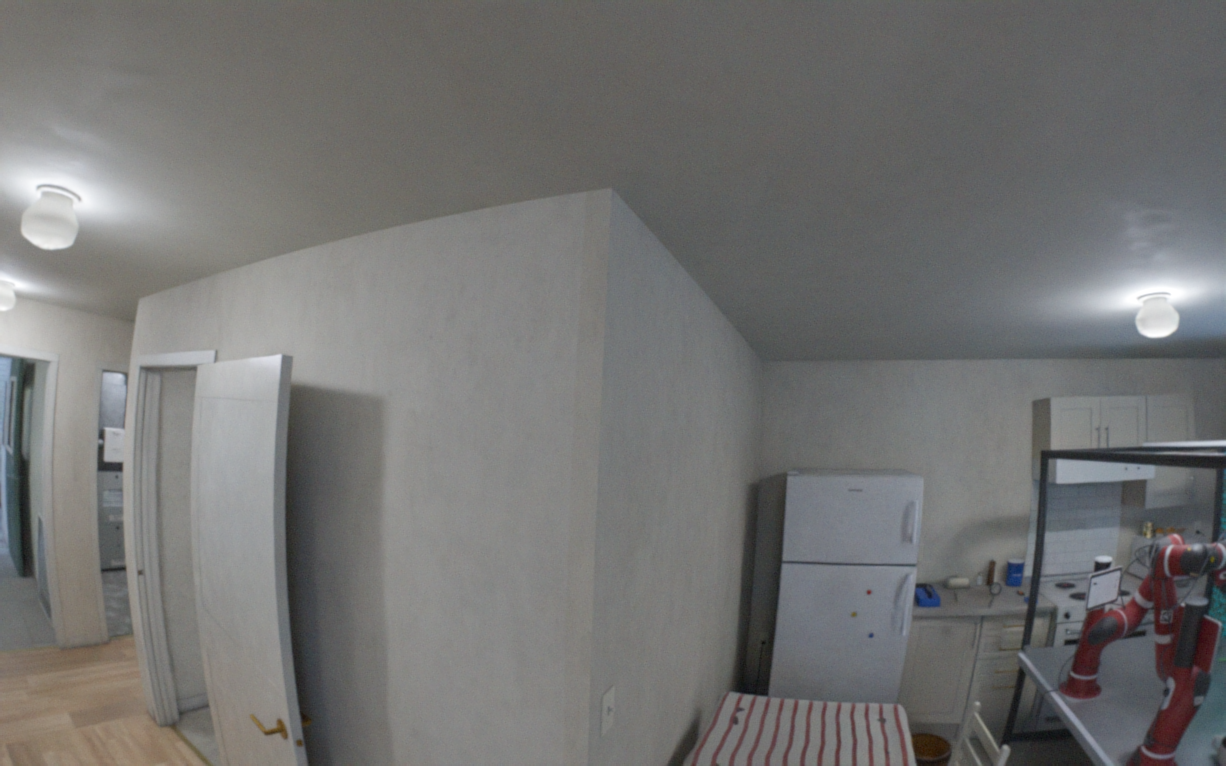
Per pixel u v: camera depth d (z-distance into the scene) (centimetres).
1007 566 273.9
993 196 96.4
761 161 97.5
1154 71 44.9
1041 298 163.2
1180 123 52.4
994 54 55.1
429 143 93.9
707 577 204.7
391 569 123.4
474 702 110.1
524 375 115.5
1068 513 269.4
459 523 117.1
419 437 124.4
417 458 123.9
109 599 303.1
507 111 83.9
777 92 74.7
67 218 89.5
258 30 55.7
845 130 82.7
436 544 118.9
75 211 102.7
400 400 128.2
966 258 135.6
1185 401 218.8
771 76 70.8
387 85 74.1
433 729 113.5
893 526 252.8
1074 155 73.1
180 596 220.9
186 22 49.7
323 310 144.9
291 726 106.7
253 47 59.0
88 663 202.7
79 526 236.0
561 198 118.2
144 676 188.8
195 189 103.2
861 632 249.7
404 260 134.1
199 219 122.2
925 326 226.9
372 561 126.1
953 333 236.9
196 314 181.7
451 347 124.0
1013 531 284.4
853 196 107.8
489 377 118.8
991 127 72.4
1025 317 192.6
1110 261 117.1
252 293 163.5
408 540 122.2
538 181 111.3
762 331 262.9
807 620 261.7
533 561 109.1
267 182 104.7
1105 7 38.9
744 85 73.9
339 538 131.6
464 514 116.9
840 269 158.5
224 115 75.2
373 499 128.1
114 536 372.5
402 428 126.8
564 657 103.6
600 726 104.9
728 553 248.3
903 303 191.2
